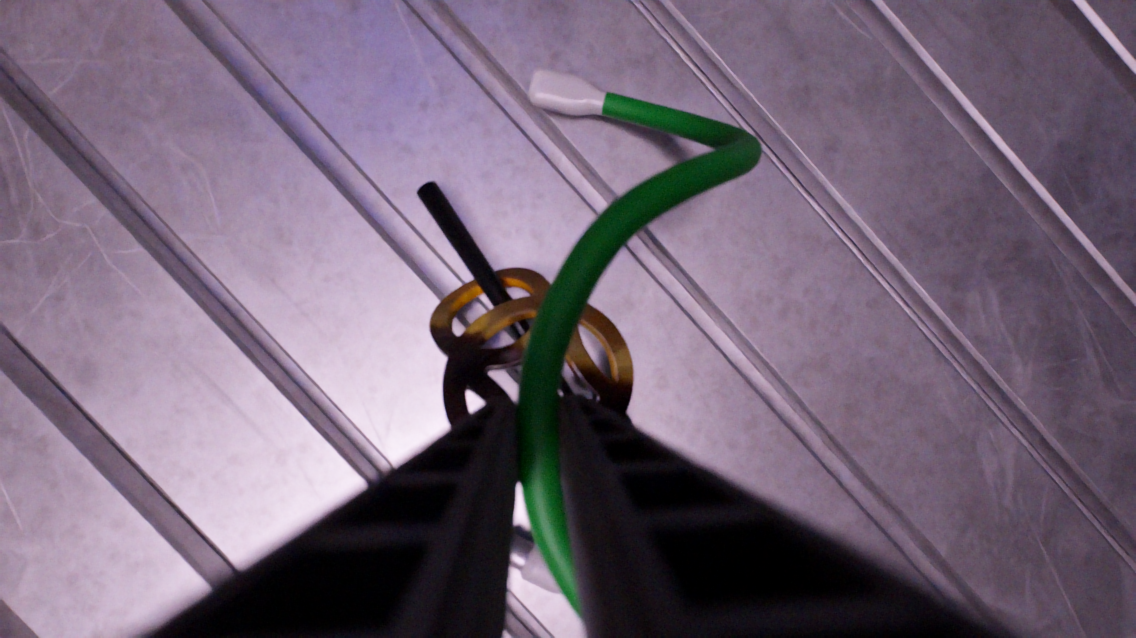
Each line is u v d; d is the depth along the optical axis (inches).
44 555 6.68
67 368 6.72
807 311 7.32
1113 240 7.61
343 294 6.94
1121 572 7.57
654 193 3.80
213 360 6.83
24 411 6.68
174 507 7.23
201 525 6.80
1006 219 7.52
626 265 7.17
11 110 6.71
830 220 7.85
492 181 7.07
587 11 7.18
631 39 7.21
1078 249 7.75
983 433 7.46
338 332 6.93
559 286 3.59
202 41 6.88
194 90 6.85
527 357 3.56
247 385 6.85
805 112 7.35
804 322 7.32
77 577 6.70
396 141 7.00
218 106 6.87
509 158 7.09
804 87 7.35
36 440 6.69
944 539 7.41
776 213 7.31
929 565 7.88
